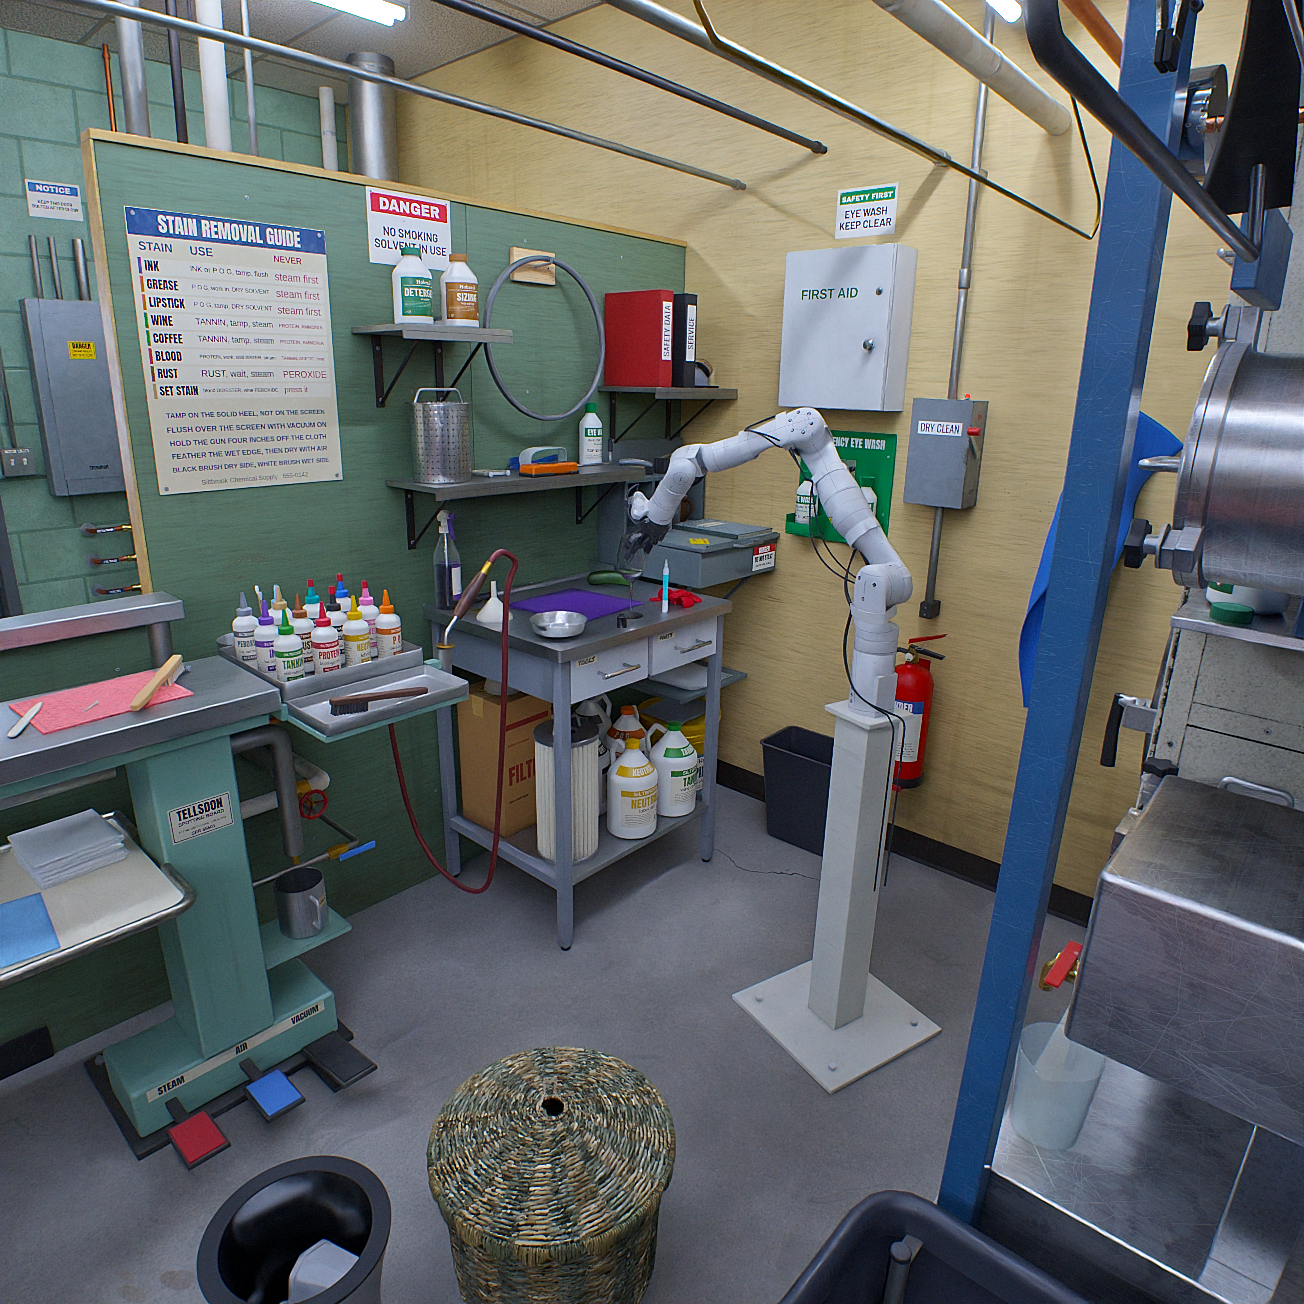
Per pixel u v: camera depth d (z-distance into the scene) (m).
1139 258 0.598
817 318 2.510
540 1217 1.182
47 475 3.506
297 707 1.626
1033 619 2.340
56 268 3.338
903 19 1.470
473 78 3.467
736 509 3.043
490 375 2.450
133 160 1.667
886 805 1.925
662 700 3.203
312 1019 1.946
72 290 3.437
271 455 2.020
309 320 2.016
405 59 3.492
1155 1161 0.904
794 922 2.508
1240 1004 0.724
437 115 3.666
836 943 2.009
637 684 2.993
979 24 2.164
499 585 2.646
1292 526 0.690
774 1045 2.030
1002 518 2.418
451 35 3.240
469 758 2.540
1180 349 2.032
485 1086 1.408
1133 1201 0.857
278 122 3.893
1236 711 1.214
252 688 1.629
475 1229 1.178
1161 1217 0.838
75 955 1.349
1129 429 0.640
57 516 3.582
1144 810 0.908
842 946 1.992
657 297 2.559
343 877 2.439
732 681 3.066
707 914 2.540
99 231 1.654
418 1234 1.540
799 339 2.565
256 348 1.938
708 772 2.717
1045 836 0.739
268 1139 1.728
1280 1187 0.737
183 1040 1.803
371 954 2.322
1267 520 0.701
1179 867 0.794
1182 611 1.046
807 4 2.460
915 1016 2.113
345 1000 2.142
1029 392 2.294
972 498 2.429
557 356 2.620
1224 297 1.946
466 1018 2.096
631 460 2.848
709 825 2.774
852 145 2.469
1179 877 0.778
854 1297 0.897
